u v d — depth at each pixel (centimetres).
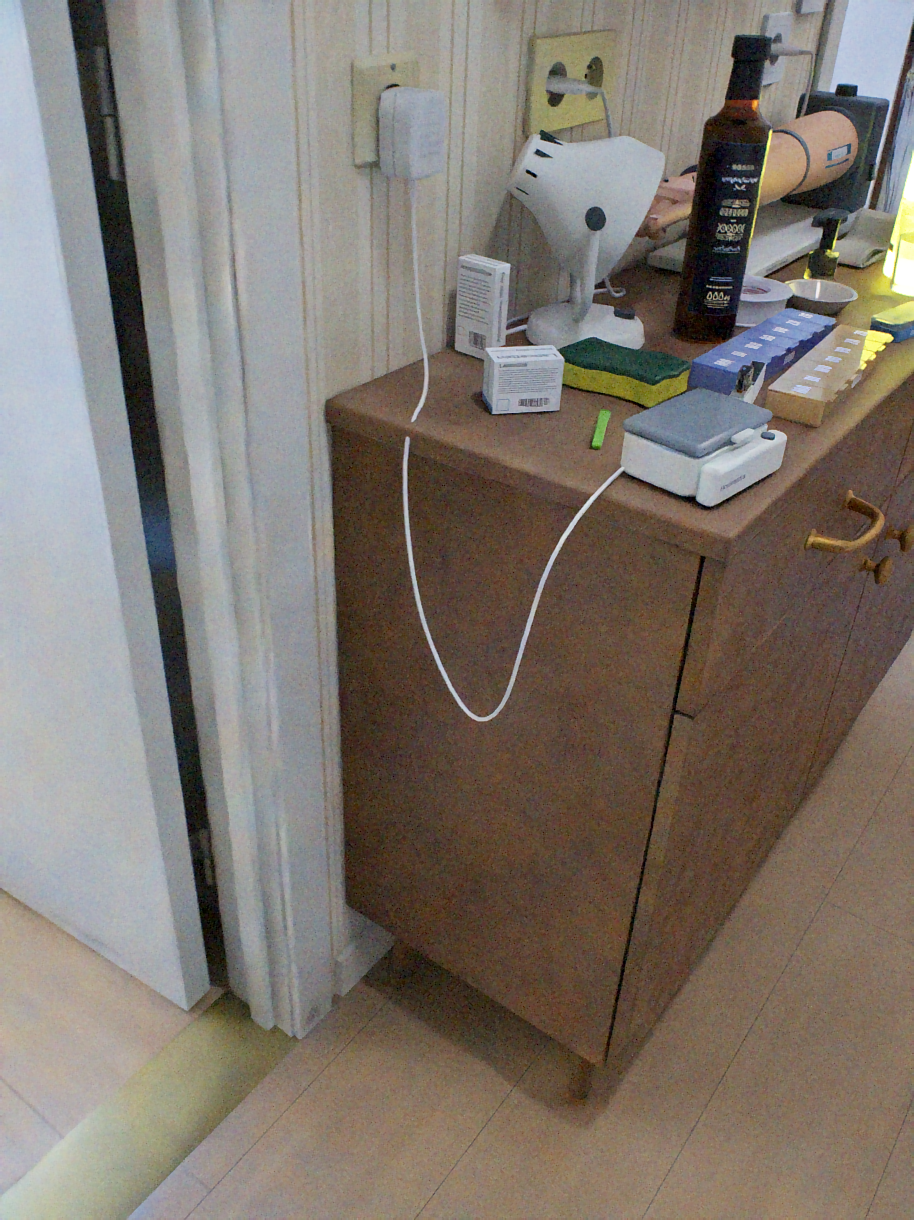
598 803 92.7
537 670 90.2
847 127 139.5
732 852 115.9
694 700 81.6
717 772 95.8
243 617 95.3
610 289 114.2
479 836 105.1
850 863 155.6
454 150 93.2
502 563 87.3
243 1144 117.0
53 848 129.0
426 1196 113.0
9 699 117.1
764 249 129.9
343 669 106.7
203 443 85.8
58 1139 116.7
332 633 104.5
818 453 84.8
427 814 108.8
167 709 107.0
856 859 156.3
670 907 100.0
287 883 112.8
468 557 89.3
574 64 102.1
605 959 101.5
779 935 144.0
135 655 100.3
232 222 75.3
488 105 94.9
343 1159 116.0
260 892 115.9
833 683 130.7
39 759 119.9
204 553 92.5
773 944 142.7
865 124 141.3
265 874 114.0
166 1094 121.2
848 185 145.8
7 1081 122.2
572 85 98.7
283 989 123.6
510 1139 118.6
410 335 97.6
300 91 76.5
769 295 110.9
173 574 115.7
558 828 97.4
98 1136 116.8
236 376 81.6
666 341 106.2
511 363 86.5
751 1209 113.1
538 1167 116.0
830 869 154.5
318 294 85.6
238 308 78.8
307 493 91.7
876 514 96.0
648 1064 127.0
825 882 152.3
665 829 89.5
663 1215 112.2
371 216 87.5
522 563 85.9
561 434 86.1
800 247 131.9
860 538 91.9
